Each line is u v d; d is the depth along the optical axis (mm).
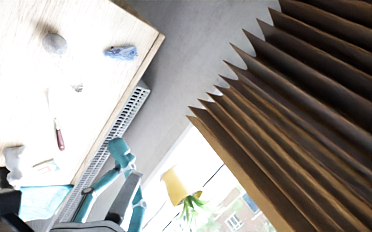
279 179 336
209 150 698
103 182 251
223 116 448
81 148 653
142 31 511
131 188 195
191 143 597
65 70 472
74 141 619
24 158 520
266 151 345
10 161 494
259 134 400
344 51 311
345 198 289
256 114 416
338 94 303
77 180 748
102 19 444
